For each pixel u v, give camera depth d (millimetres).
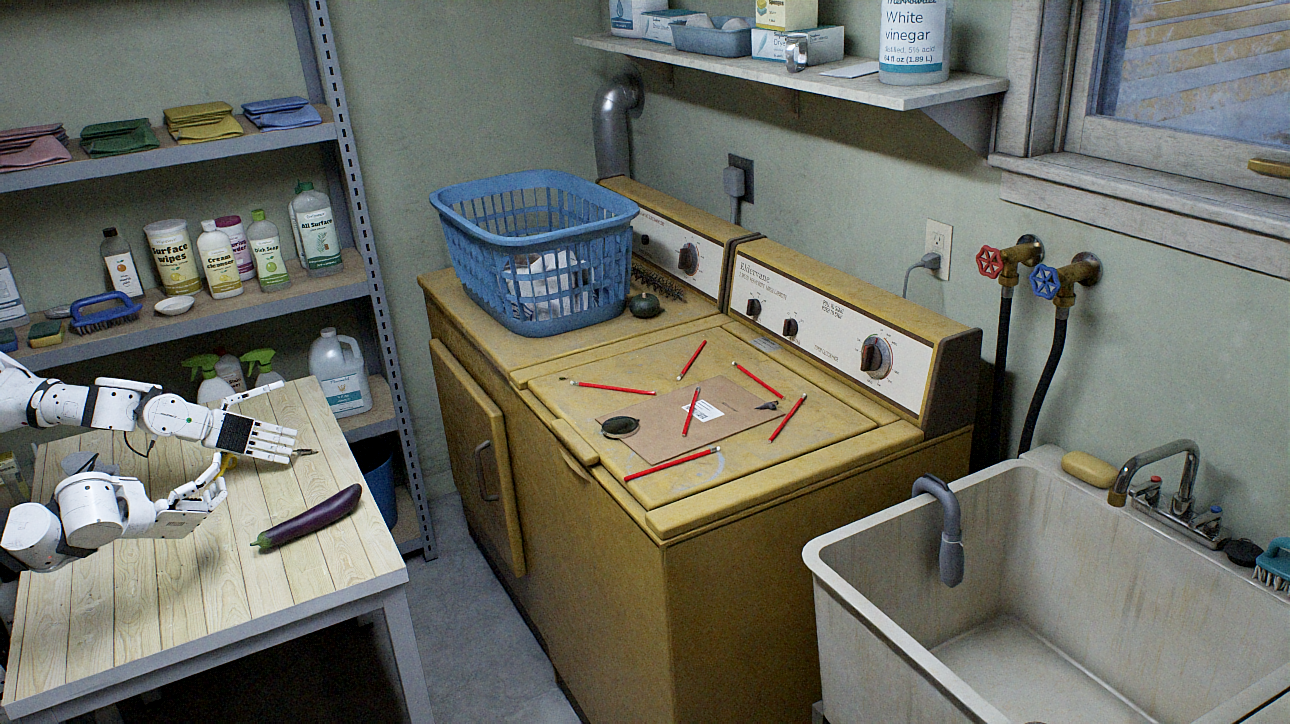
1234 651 1413
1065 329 1604
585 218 2441
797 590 1692
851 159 2061
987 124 1681
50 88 2346
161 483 1972
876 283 2096
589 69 2995
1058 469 1673
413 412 3136
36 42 2300
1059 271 1555
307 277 2601
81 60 2356
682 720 1672
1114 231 1526
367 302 2883
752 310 2123
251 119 2405
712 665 1656
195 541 1774
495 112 2901
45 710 1465
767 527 1596
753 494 1557
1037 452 1727
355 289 2543
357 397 2739
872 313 1798
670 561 1517
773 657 1728
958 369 1682
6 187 2089
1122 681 1612
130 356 2658
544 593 2257
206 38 2466
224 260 2459
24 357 2227
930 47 1588
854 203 2092
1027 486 1704
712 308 2278
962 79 1642
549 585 2194
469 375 2388
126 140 2244
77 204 2464
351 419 2739
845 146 2068
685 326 2191
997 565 1761
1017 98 1610
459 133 2872
